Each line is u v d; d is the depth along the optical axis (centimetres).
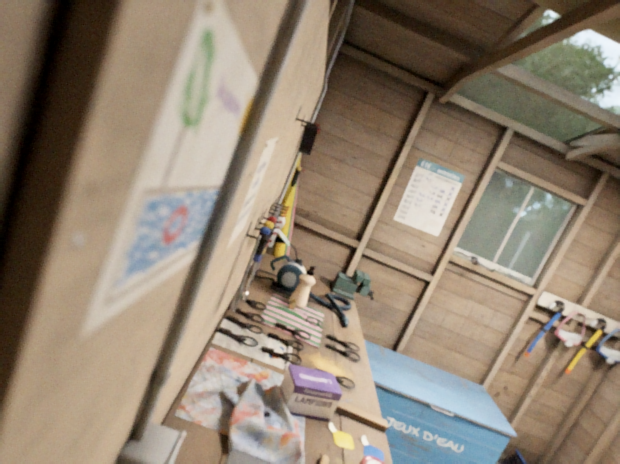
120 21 14.5
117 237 22.0
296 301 164.3
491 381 278.8
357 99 239.6
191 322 65.8
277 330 141.2
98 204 18.5
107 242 21.1
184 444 79.9
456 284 263.9
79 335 22.5
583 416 276.3
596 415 267.2
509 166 243.1
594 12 104.9
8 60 12.9
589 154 223.1
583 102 197.4
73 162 15.5
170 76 20.5
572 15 115.9
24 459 21.9
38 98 21.8
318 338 147.1
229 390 99.8
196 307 64.4
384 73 236.5
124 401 40.5
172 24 18.5
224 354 114.2
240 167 44.1
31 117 21.9
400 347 268.4
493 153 244.7
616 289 264.5
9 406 17.9
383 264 261.2
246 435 86.5
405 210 253.6
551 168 248.0
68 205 16.1
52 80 14.8
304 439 95.1
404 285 264.2
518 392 280.5
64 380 22.9
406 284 264.0
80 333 22.5
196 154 30.3
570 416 280.7
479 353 274.3
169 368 49.6
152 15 16.5
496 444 224.4
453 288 264.5
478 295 265.5
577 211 252.6
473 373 277.5
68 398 24.7
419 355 274.7
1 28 12.2
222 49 26.5
